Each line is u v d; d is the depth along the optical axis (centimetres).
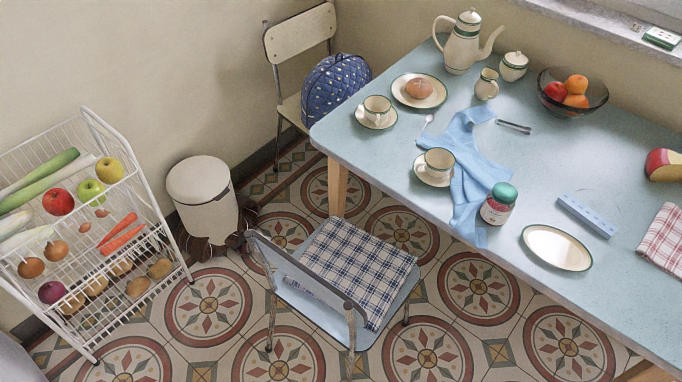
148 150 169.8
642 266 111.9
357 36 213.6
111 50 137.7
